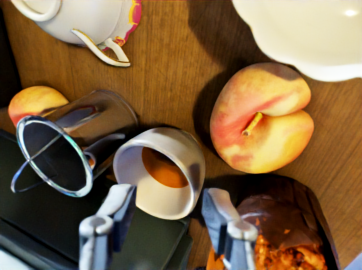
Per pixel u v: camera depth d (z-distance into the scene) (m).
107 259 0.075
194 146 0.186
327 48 0.118
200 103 0.197
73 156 0.237
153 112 0.222
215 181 0.232
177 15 0.170
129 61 0.196
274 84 0.130
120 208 0.103
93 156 0.184
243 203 0.176
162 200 0.210
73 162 0.234
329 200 0.192
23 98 0.231
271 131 0.145
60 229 0.238
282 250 0.142
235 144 0.159
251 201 0.172
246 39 0.160
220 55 0.172
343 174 0.177
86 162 0.175
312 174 0.187
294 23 0.125
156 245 0.238
